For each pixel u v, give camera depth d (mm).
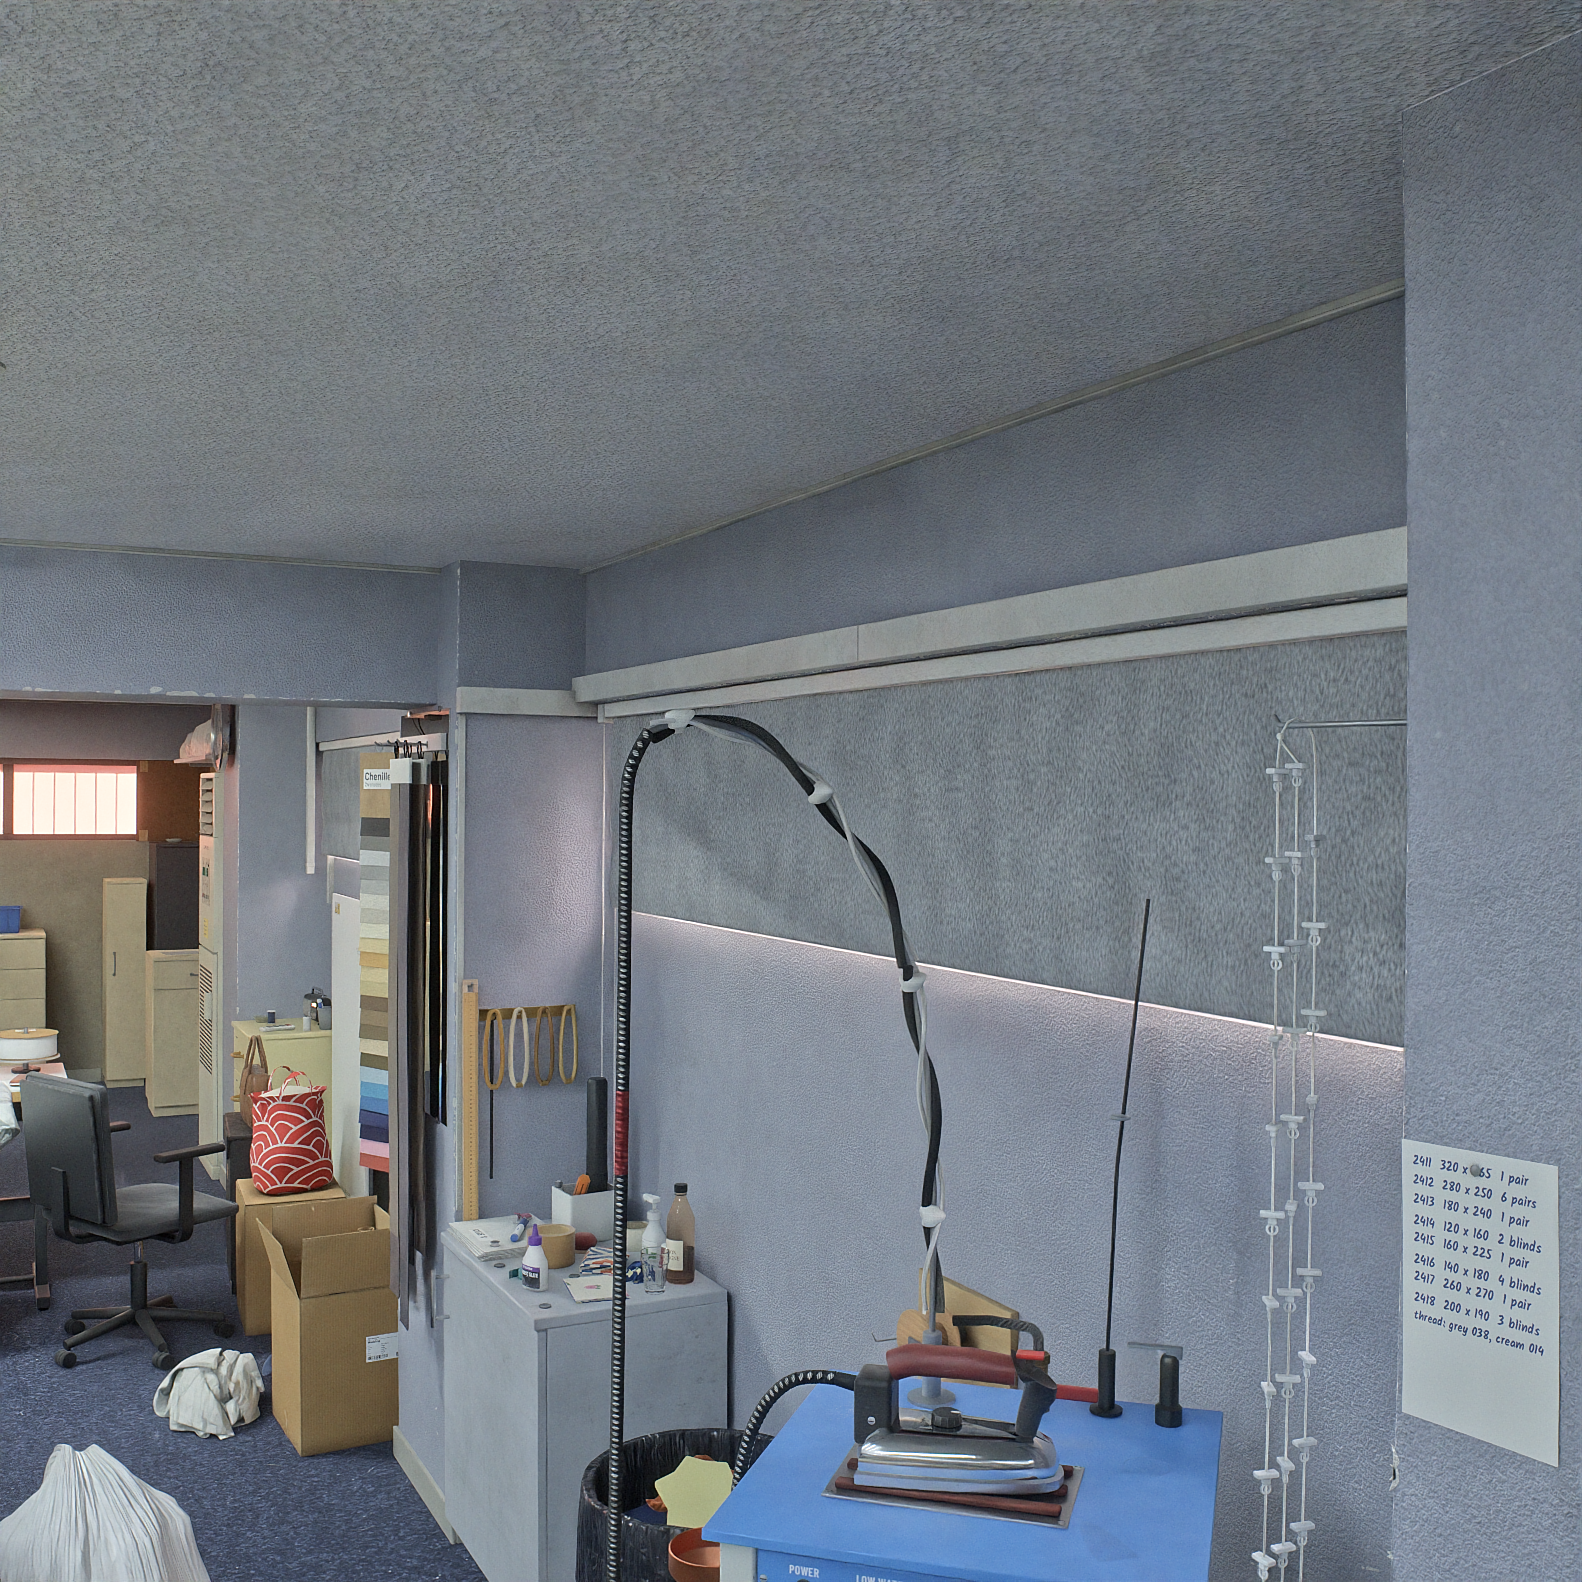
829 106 1230
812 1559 1535
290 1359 4191
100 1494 2417
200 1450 4124
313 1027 6488
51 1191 4708
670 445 2450
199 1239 6119
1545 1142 1098
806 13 1080
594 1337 3070
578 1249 3451
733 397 2151
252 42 1118
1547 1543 1085
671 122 1262
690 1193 3425
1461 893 1166
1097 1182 2195
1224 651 1912
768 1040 3099
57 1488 2396
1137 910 2050
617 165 1350
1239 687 1885
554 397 2154
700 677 3113
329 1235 4120
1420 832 1200
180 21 1084
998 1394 1917
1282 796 1824
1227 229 1487
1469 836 1160
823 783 1820
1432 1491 1176
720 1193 3289
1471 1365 1147
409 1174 3862
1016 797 2290
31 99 1204
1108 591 2002
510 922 3716
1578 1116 1074
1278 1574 1872
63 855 9355
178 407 2204
